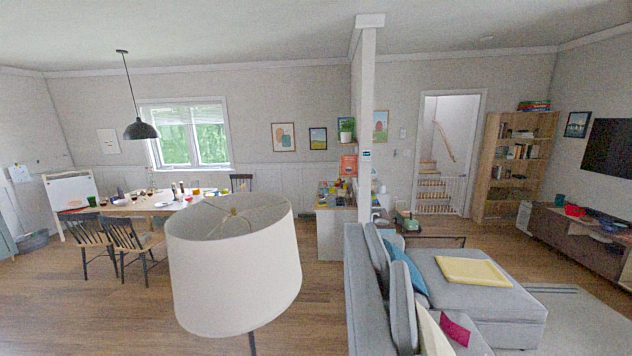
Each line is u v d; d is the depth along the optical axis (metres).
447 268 2.043
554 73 3.309
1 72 3.360
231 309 0.536
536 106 3.244
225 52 2.994
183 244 0.510
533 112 3.194
